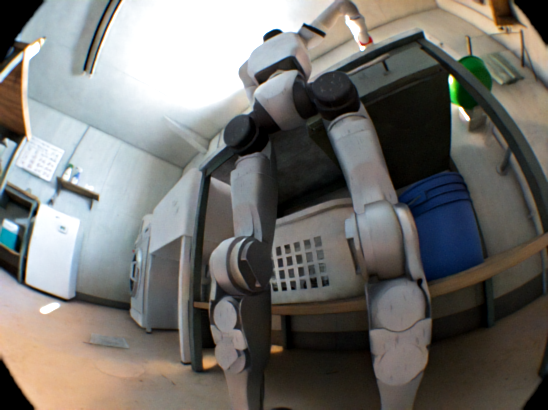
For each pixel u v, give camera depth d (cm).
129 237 212.3
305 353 77.7
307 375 50.7
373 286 20.7
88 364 25.3
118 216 206.4
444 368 26.9
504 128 15.9
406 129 45.7
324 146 53.7
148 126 219.5
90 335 49.6
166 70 153.2
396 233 17.5
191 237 82.4
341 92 30.5
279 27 129.0
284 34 48.6
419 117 40.9
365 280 47.3
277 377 50.7
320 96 32.6
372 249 19.2
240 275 26.9
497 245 42.5
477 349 25.0
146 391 27.2
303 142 75.7
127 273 194.8
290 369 58.0
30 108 76.6
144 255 126.2
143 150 259.5
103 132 203.0
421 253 38.7
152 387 30.5
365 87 39.0
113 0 50.0
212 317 27.6
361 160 27.7
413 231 17.3
